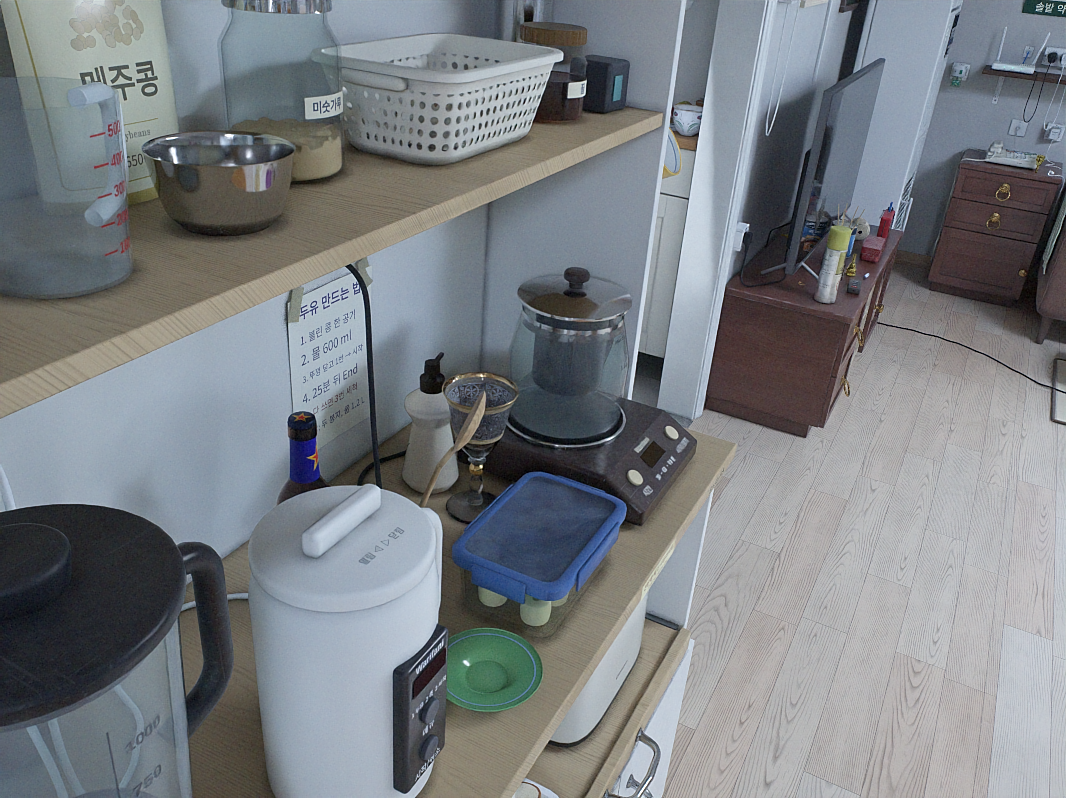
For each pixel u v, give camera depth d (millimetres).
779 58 2762
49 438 776
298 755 696
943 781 1830
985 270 4167
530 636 952
